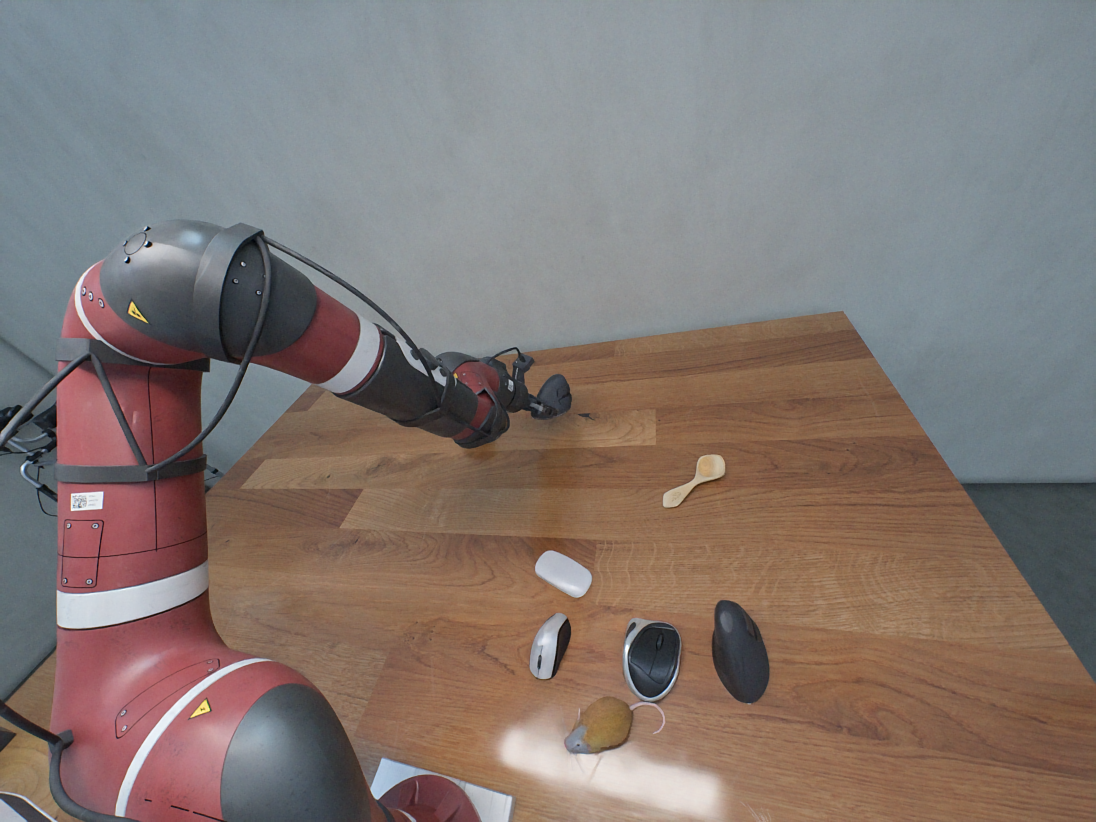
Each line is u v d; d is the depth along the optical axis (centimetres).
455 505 92.2
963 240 91.7
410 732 60.5
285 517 106.8
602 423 98.2
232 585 93.9
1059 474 131.0
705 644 57.9
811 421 80.9
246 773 28.1
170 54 98.0
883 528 62.4
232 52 95.0
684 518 73.3
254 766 28.4
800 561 62.3
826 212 93.3
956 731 44.8
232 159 113.4
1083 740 41.8
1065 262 90.7
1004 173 82.2
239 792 27.5
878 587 56.9
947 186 85.5
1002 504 133.6
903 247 95.1
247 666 35.2
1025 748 42.5
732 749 49.0
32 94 112.0
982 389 115.9
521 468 94.8
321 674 71.4
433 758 57.2
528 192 103.5
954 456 134.5
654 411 96.0
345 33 88.1
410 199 111.0
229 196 121.7
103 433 35.6
